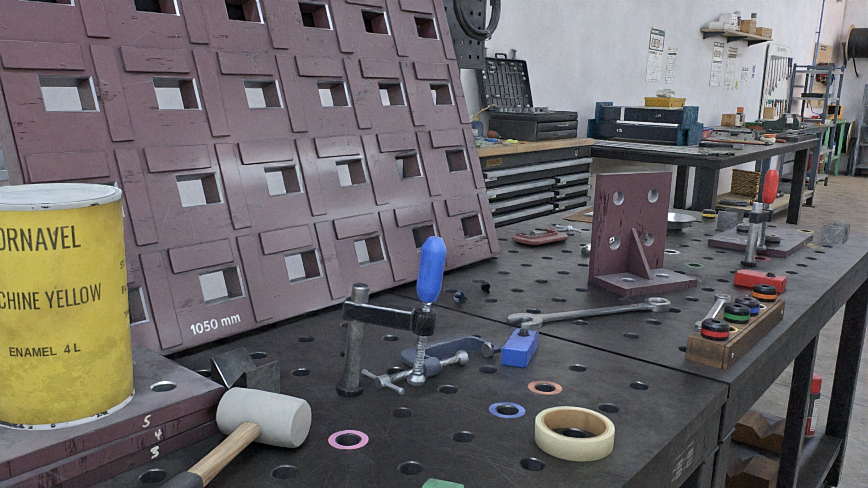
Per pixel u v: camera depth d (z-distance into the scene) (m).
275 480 0.801
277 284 1.280
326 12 1.489
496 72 4.244
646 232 1.655
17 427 0.772
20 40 1.020
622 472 0.838
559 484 0.809
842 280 1.760
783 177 9.664
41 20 1.046
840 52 11.521
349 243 1.425
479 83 4.096
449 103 1.764
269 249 1.273
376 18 1.637
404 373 1.056
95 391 0.793
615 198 5.911
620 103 5.702
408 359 1.110
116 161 1.096
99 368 0.793
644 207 1.636
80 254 0.756
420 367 1.003
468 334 1.275
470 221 1.779
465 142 1.764
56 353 0.761
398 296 1.483
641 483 0.857
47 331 0.753
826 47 10.767
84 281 0.764
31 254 0.732
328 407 0.980
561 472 0.834
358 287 0.986
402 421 0.946
